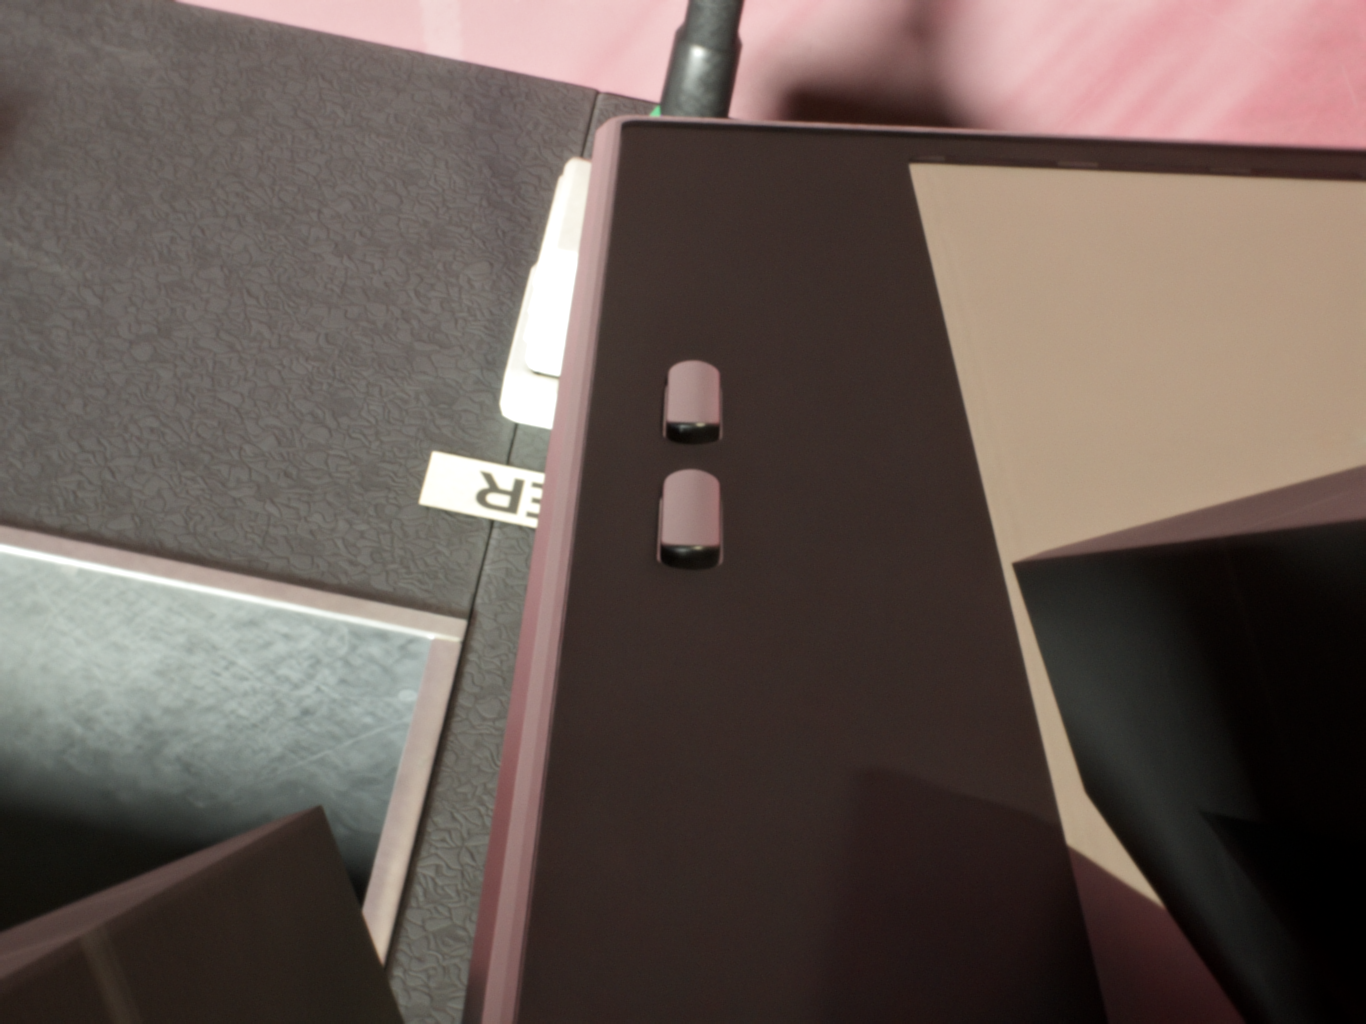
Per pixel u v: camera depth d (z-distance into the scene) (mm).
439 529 414
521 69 482
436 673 395
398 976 364
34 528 402
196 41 475
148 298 435
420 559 409
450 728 391
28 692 418
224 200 451
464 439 426
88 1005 90
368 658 404
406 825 378
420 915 370
